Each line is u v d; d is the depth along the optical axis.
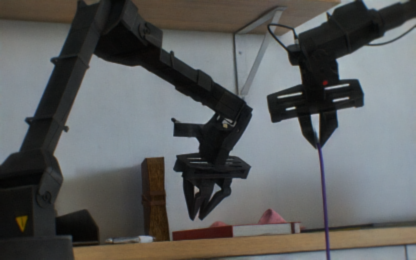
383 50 2.117
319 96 1.255
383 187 2.045
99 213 1.731
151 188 1.640
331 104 1.253
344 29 1.176
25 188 0.904
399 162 2.078
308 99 1.258
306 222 1.936
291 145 1.955
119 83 1.799
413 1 1.175
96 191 1.736
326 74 1.204
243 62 1.934
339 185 1.992
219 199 1.412
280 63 1.980
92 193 1.732
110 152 1.764
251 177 1.895
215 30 1.906
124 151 1.777
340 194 1.989
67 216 1.472
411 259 1.472
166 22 1.813
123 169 1.770
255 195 1.892
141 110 1.810
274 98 1.279
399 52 2.138
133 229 1.756
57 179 0.922
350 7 1.204
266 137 1.930
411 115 2.119
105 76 1.788
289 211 1.922
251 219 1.877
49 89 1.018
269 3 1.721
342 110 2.032
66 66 1.027
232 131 1.336
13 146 1.679
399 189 2.064
